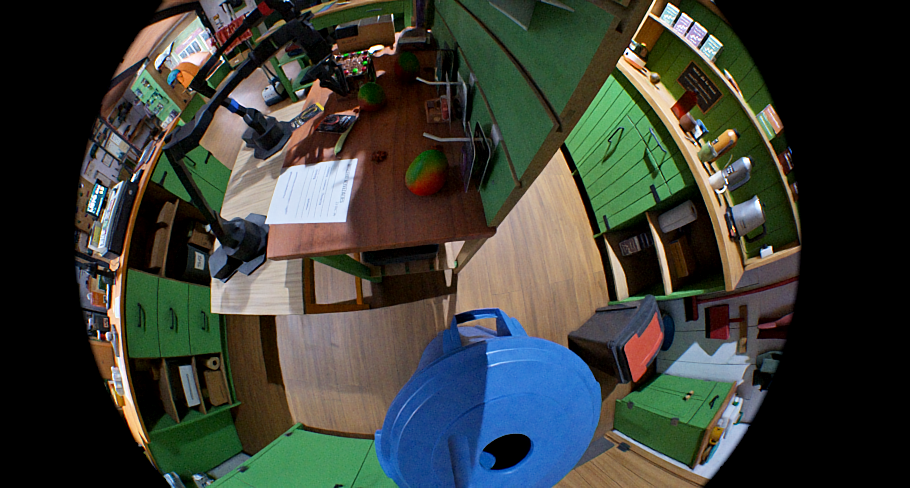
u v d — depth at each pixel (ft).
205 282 3.168
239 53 7.041
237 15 4.246
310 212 1.232
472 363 1.273
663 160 1.920
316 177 1.311
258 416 2.628
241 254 1.491
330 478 1.404
